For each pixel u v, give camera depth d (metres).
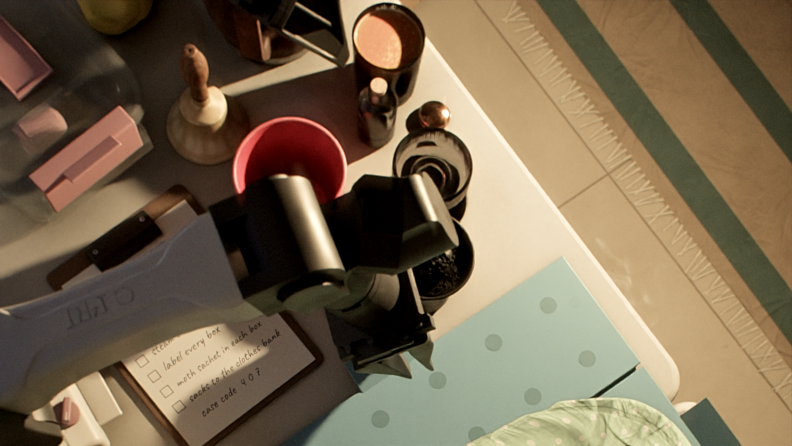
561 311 1.188
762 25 2.121
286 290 0.747
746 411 1.994
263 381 1.142
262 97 1.197
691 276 2.025
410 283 0.905
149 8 1.177
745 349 2.013
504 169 1.215
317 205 0.760
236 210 0.740
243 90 1.196
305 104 1.201
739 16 2.119
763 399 2.002
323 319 1.164
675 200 2.043
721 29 2.111
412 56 1.132
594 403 1.170
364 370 0.939
